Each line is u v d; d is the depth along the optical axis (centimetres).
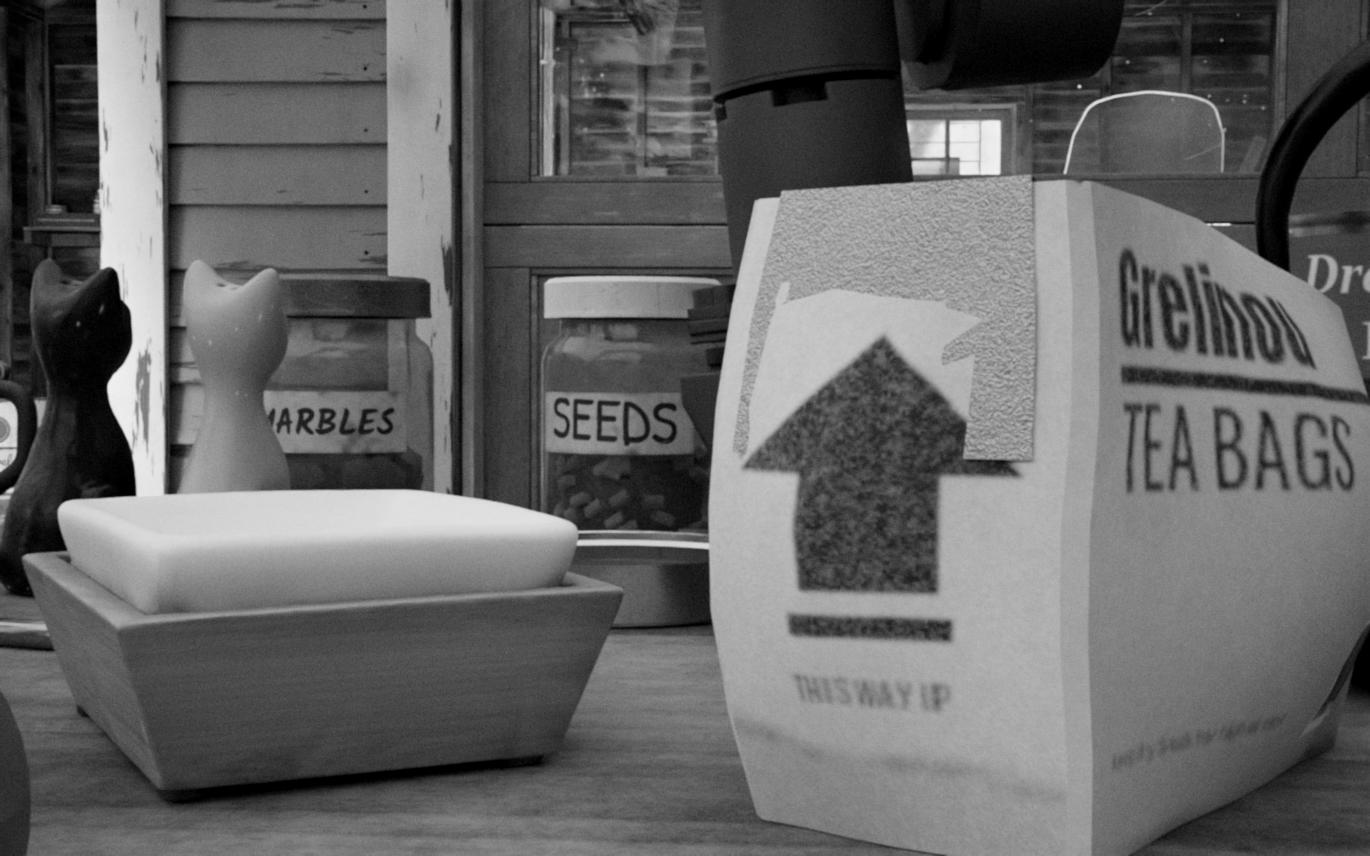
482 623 34.8
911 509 29.5
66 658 40.4
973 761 29.6
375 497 45.3
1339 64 49.1
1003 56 53.9
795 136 51.6
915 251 29.7
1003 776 29.4
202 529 43.0
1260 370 32.2
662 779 35.6
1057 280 28.7
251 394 59.9
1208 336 31.4
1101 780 29.2
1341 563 33.0
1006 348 29.0
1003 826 29.5
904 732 29.9
